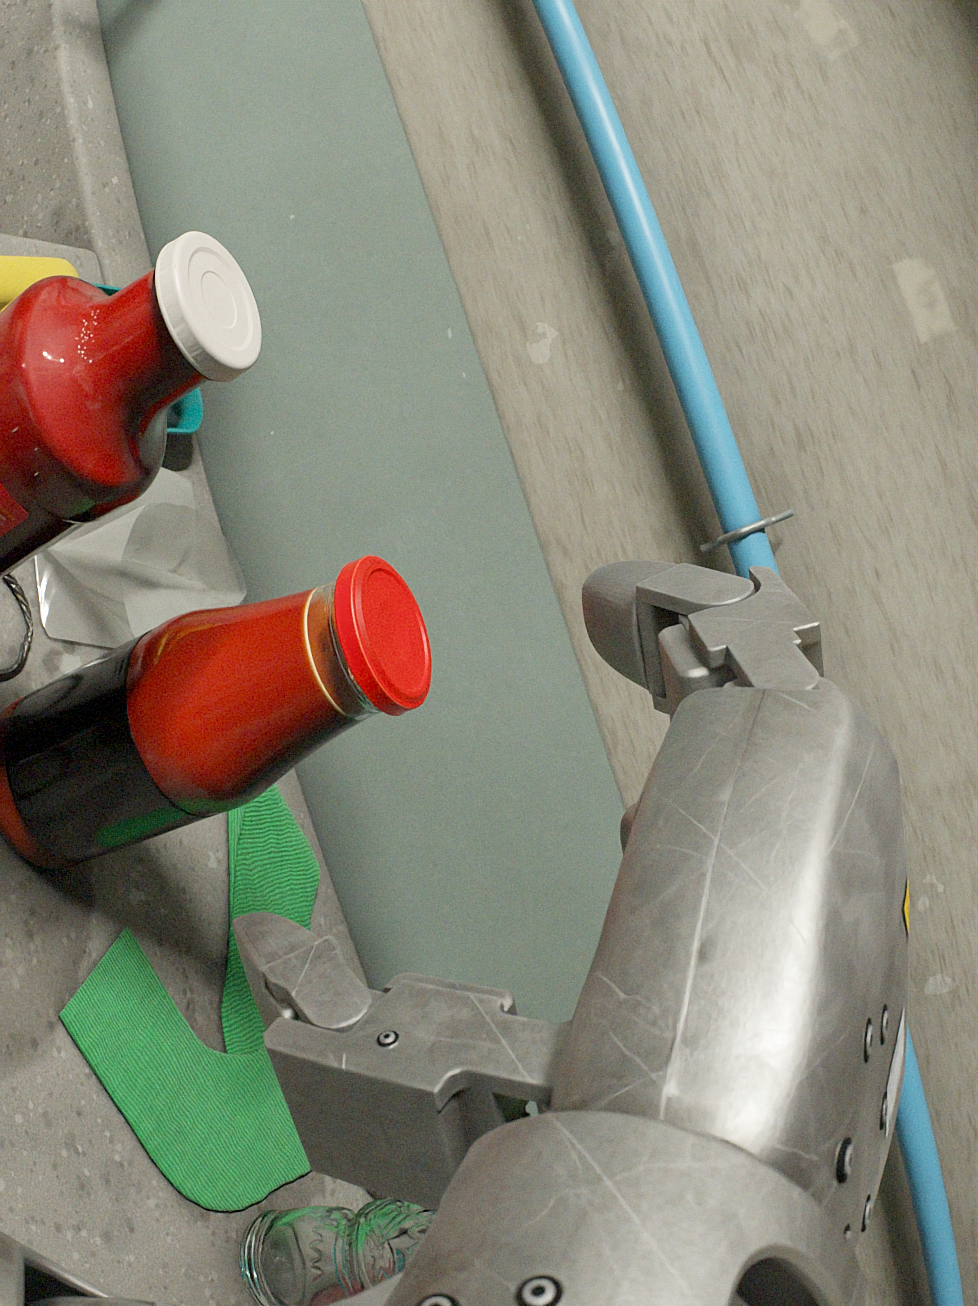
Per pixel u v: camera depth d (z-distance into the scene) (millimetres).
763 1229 110
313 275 709
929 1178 591
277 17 702
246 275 726
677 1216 109
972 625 596
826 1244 114
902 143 582
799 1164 126
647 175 634
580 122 610
